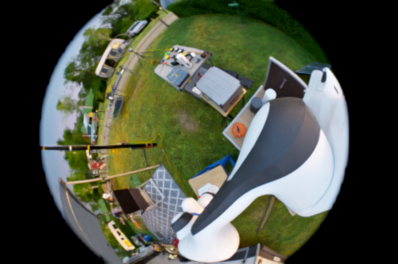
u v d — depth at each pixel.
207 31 1.495
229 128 0.675
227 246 0.082
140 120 2.511
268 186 0.055
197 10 1.264
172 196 1.905
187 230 0.213
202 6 0.987
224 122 0.854
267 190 0.056
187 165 1.717
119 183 3.945
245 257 0.432
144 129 2.379
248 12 0.595
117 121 3.708
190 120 1.696
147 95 2.397
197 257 0.083
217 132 1.464
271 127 0.053
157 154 2.105
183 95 1.774
